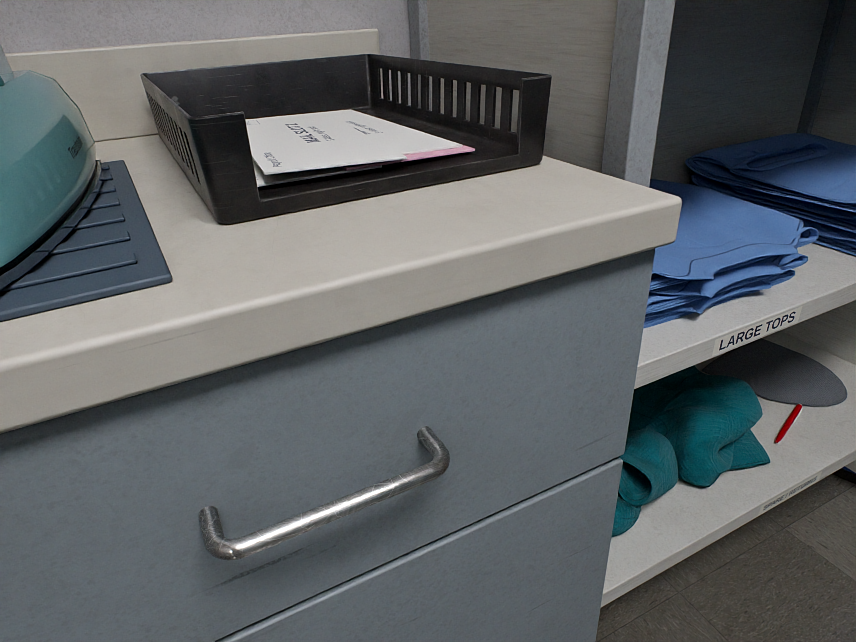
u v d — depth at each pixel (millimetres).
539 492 443
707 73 989
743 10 968
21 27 564
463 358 348
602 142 500
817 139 1034
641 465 837
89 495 273
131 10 598
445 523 405
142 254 304
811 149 1000
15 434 246
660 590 1091
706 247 700
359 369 316
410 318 318
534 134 432
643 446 872
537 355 378
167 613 324
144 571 305
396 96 645
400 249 308
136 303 264
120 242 322
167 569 312
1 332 245
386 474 359
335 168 432
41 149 329
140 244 318
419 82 744
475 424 377
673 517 866
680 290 647
